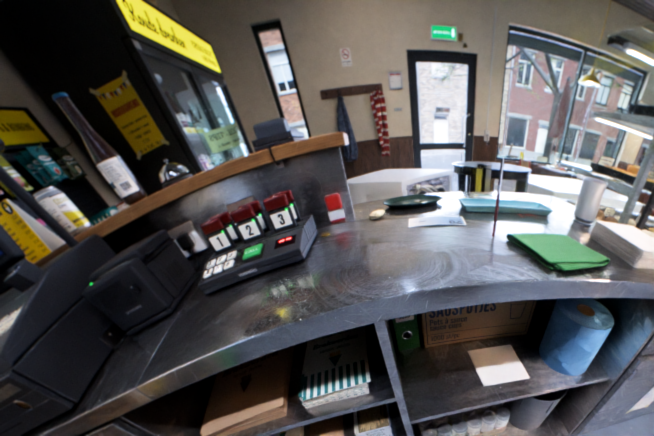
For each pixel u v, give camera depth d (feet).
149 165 2.004
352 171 8.021
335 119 5.948
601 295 1.255
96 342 0.880
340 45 3.880
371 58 4.437
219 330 0.965
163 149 1.943
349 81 4.919
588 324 1.948
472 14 3.665
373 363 2.031
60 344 0.666
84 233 0.775
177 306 1.182
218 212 1.297
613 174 1.621
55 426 0.702
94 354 0.870
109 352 0.975
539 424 3.573
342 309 0.981
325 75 4.539
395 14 3.439
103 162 0.608
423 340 2.684
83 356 0.800
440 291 1.047
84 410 0.753
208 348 0.901
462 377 2.457
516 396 2.352
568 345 2.181
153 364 0.885
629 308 1.950
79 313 0.758
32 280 0.512
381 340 1.281
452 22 3.834
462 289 1.065
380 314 1.068
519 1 3.354
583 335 2.007
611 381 2.501
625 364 2.228
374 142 7.153
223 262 1.137
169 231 1.196
